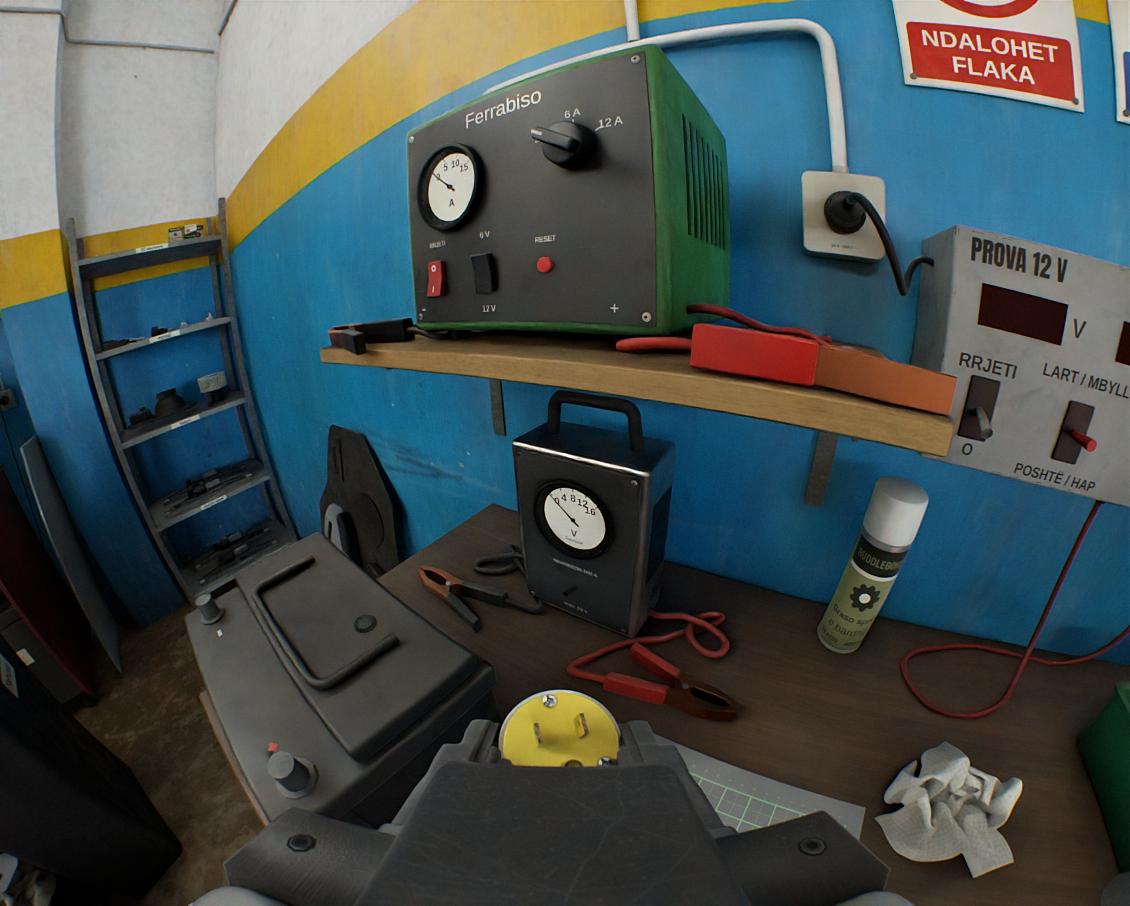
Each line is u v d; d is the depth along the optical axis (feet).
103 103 2.140
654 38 0.980
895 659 1.115
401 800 0.597
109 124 2.365
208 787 2.178
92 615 2.841
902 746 0.785
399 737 0.587
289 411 4.241
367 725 0.558
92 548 3.205
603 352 0.869
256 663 0.690
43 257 2.075
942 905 0.309
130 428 3.475
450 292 1.022
